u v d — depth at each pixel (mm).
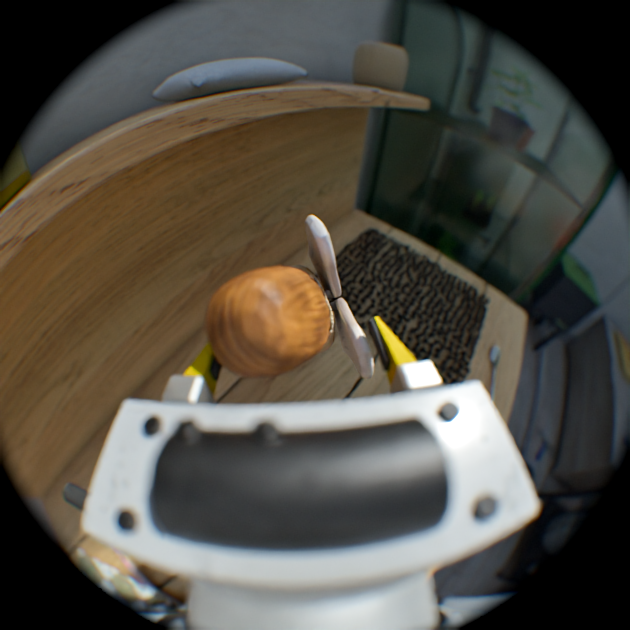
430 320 369
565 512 517
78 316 161
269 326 67
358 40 210
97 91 77
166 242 216
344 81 269
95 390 213
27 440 121
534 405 1026
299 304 79
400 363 76
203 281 295
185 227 225
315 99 124
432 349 339
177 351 322
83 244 137
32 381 125
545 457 847
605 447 453
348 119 310
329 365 322
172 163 167
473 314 380
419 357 319
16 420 106
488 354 334
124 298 204
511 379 307
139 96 111
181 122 77
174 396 64
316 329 88
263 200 297
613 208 526
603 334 843
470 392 52
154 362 290
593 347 920
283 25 136
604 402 620
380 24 197
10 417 98
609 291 792
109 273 175
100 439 231
